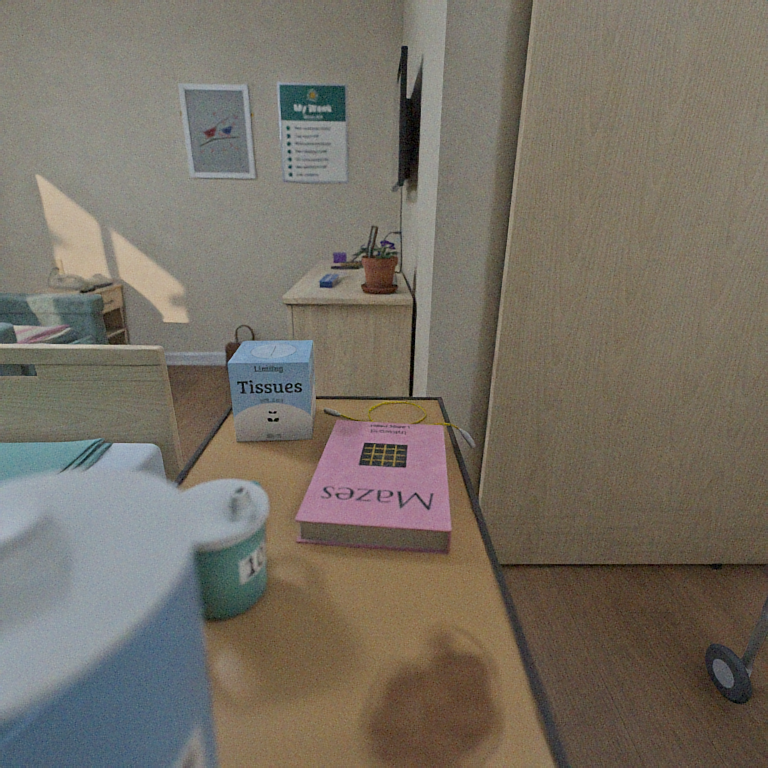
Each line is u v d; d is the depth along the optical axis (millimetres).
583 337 1230
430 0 1316
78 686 130
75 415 1151
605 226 1125
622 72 1006
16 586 149
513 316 1205
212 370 3277
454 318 1264
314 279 2022
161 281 3171
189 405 2701
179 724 176
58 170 2905
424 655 357
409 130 1657
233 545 357
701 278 1177
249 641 366
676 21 974
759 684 1154
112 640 135
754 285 1186
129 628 139
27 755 121
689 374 1275
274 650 359
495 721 312
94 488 203
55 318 2536
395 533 463
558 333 1224
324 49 2693
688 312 1209
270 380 644
